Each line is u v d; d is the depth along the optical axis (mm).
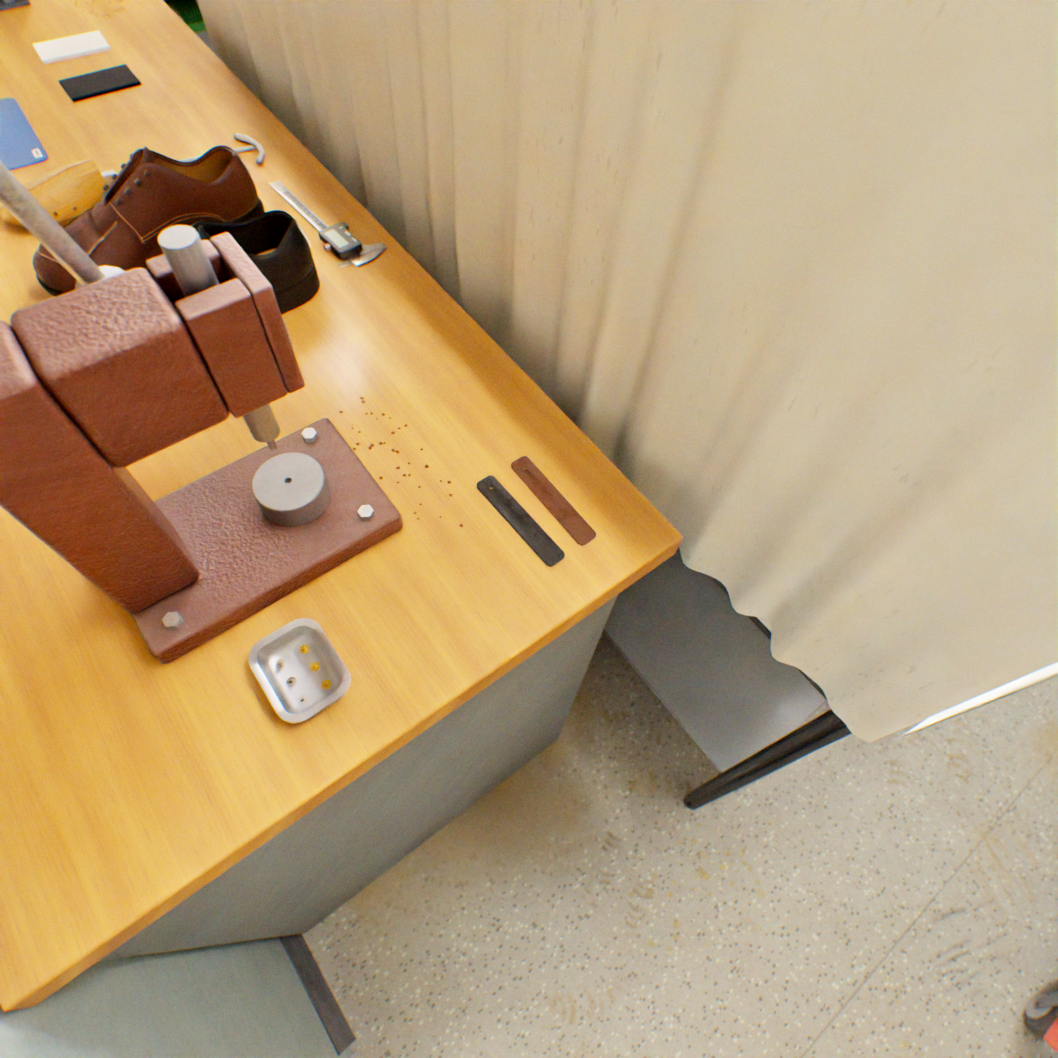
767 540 697
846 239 451
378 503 670
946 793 1479
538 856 1358
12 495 427
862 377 507
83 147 982
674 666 1346
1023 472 431
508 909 1306
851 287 461
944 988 1290
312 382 782
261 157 985
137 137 1004
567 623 667
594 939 1291
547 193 693
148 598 585
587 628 836
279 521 643
